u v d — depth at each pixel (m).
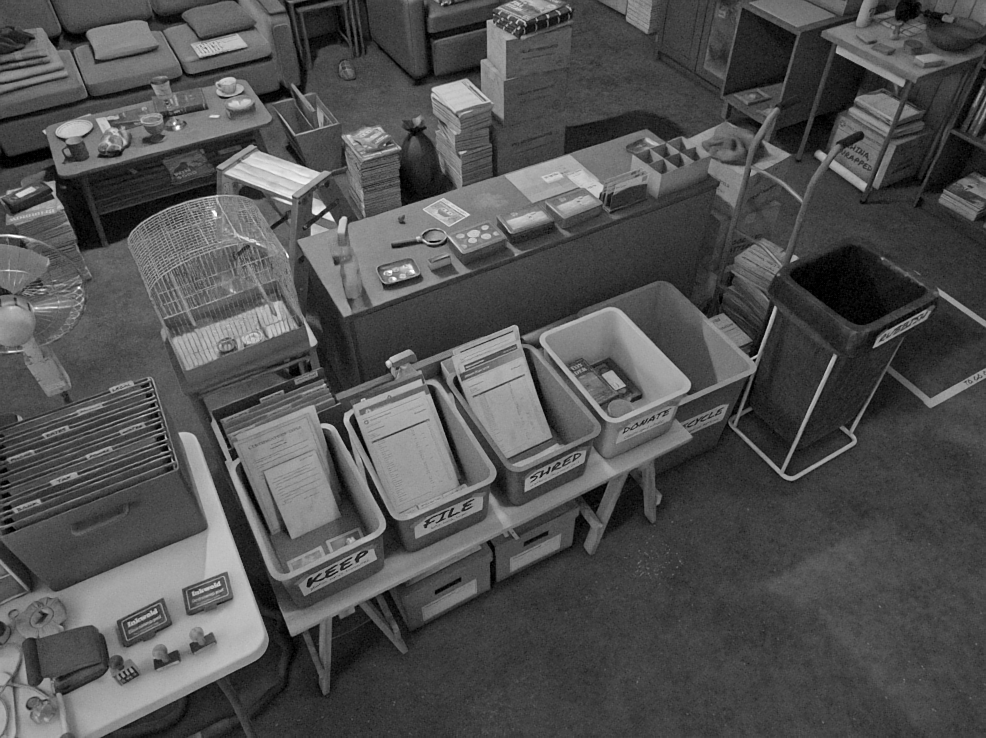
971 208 3.801
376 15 5.131
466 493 1.950
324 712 2.316
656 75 5.132
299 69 4.863
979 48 3.697
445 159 4.262
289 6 4.941
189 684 1.650
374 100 4.947
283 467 2.070
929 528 2.724
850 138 2.431
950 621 2.486
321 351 3.377
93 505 1.664
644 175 2.712
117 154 3.670
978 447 2.967
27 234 3.420
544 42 3.824
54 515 1.657
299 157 4.484
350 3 5.114
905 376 3.228
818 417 2.662
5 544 1.622
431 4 4.848
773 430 3.038
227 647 1.701
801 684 2.354
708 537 2.711
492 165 4.193
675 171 2.749
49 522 1.636
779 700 2.322
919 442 2.988
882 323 2.319
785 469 2.908
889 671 2.378
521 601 2.554
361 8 5.465
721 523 2.750
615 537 2.716
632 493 2.843
